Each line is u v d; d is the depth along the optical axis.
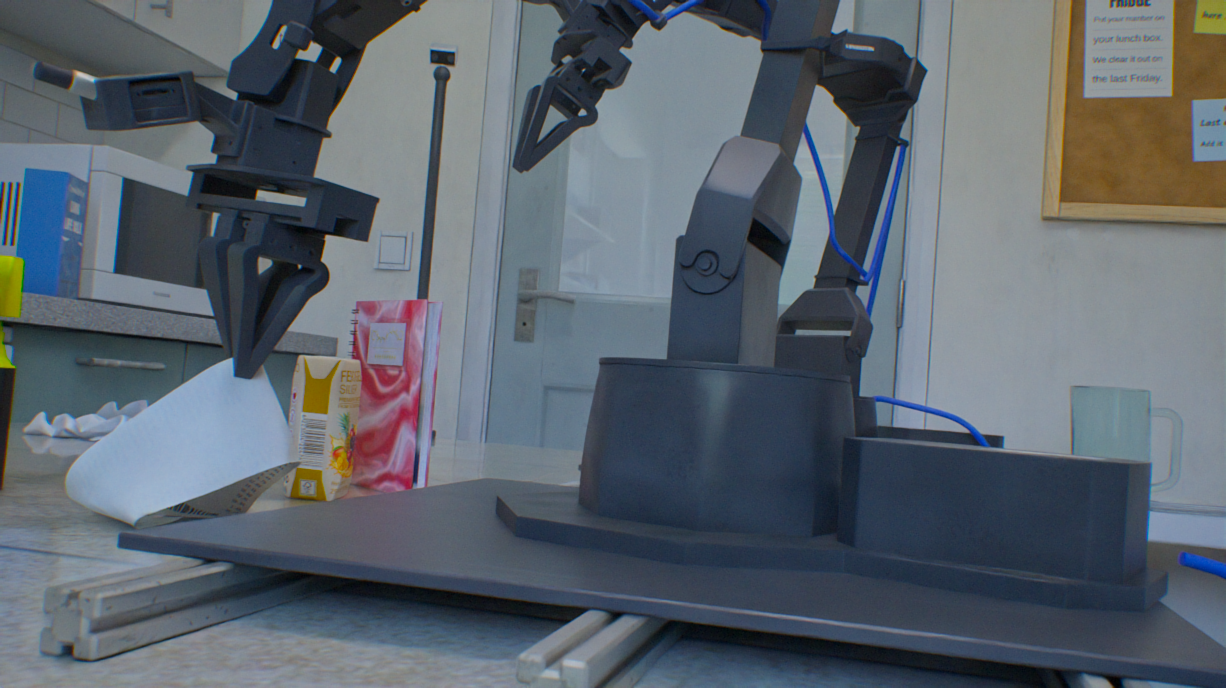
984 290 2.066
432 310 0.868
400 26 2.360
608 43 0.898
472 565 0.397
